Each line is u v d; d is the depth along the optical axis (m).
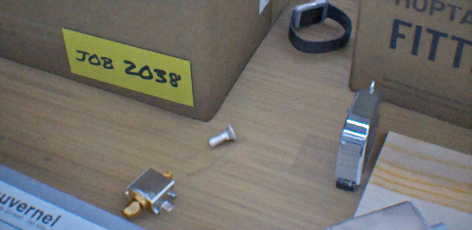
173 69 0.512
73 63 0.548
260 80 0.564
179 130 0.527
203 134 0.525
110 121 0.532
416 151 0.512
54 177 0.496
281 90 0.557
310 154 0.513
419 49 0.511
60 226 0.460
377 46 0.525
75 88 0.556
